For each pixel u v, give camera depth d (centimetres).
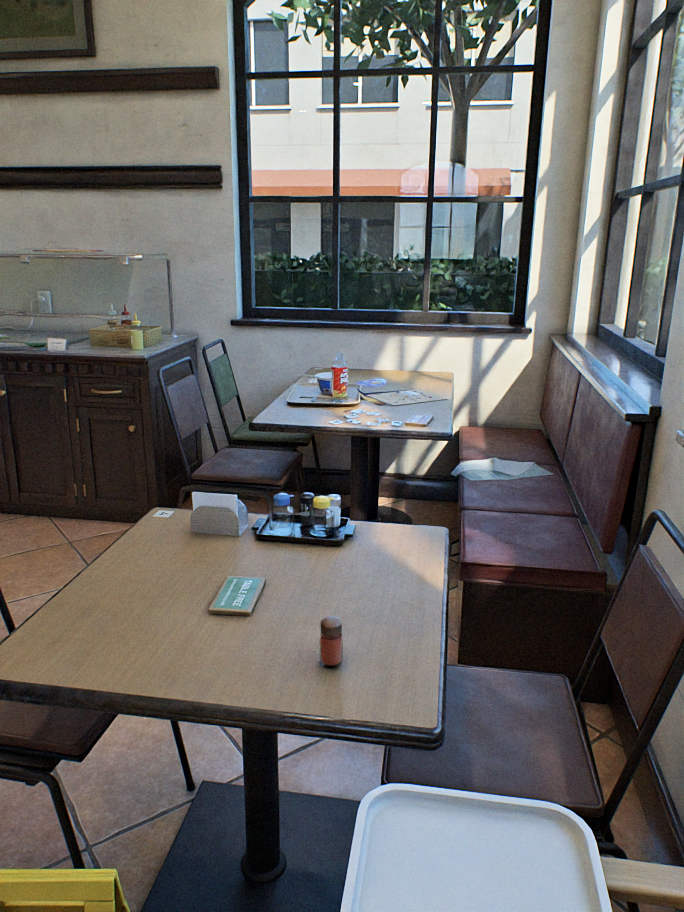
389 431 251.9
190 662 113.5
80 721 137.7
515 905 73.3
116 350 330.5
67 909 95.7
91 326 391.4
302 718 100.9
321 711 102.0
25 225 380.6
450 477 381.7
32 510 360.4
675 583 169.2
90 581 139.8
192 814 172.5
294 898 150.8
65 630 122.4
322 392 308.1
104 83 348.6
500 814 84.7
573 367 287.6
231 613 127.4
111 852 164.6
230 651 116.6
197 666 112.5
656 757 176.0
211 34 337.9
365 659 114.7
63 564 308.3
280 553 152.8
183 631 122.4
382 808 85.6
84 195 370.6
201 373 389.0
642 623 126.9
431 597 134.6
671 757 165.1
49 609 129.2
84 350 329.7
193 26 338.1
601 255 320.1
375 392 310.1
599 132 305.8
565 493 273.3
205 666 112.5
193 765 191.9
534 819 84.1
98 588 137.0
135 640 119.5
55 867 160.6
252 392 387.4
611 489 203.3
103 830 170.7
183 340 363.7
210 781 183.0
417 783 123.4
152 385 327.8
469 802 85.5
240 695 105.4
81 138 362.2
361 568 146.2
